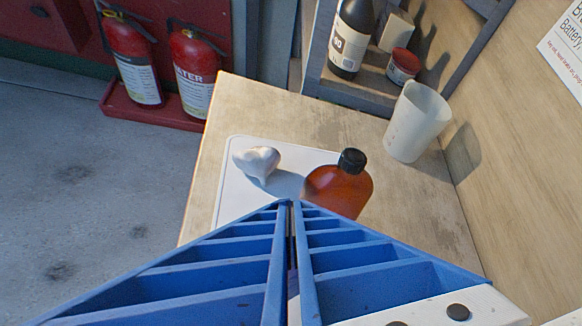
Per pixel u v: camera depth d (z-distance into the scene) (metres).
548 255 0.495
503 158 0.605
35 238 0.844
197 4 1.044
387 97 0.800
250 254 0.074
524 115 0.563
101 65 1.146
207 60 1.073
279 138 0.511
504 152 0.603
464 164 0.720
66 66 1.118
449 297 0.051
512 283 0.560
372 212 0.539
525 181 0.550
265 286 0.051
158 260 0.057
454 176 0.754
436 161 0.763
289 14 1.162
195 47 1.032
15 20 0.859
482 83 0.681
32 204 0.879
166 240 1.020
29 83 1.045
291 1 1.124
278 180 0.461
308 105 0.601
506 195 0.590
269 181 0.451
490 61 0.662
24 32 0.888
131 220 0.995
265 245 0.075
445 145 0.802
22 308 0.762
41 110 1.021
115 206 0.991
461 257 0.611
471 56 0.698
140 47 1.001
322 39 0.571
